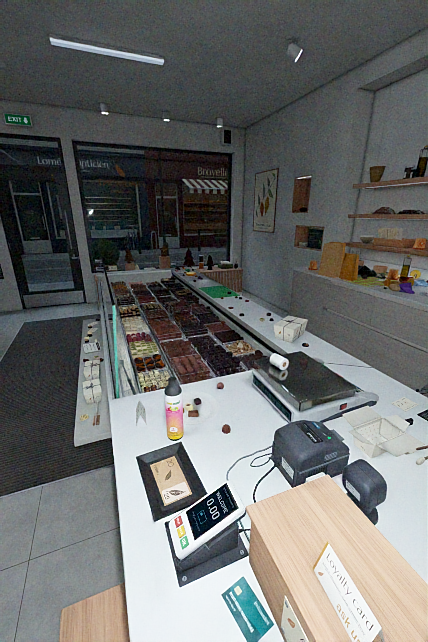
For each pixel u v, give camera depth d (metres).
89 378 1.566
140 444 0.898
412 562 0.599
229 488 0.641
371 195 3.429
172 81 3.455
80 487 1.754
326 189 3.720
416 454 0.864
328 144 3.599
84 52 2.843
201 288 2.735
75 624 0.708
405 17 2.340
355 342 2.822
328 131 3.574
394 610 0.424
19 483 1.781
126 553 0.613
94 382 1.449
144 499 0.727
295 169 4.218
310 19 2.356
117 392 1.120
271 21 2.378
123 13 2.288
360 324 2.798
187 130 4.992
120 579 1.318
